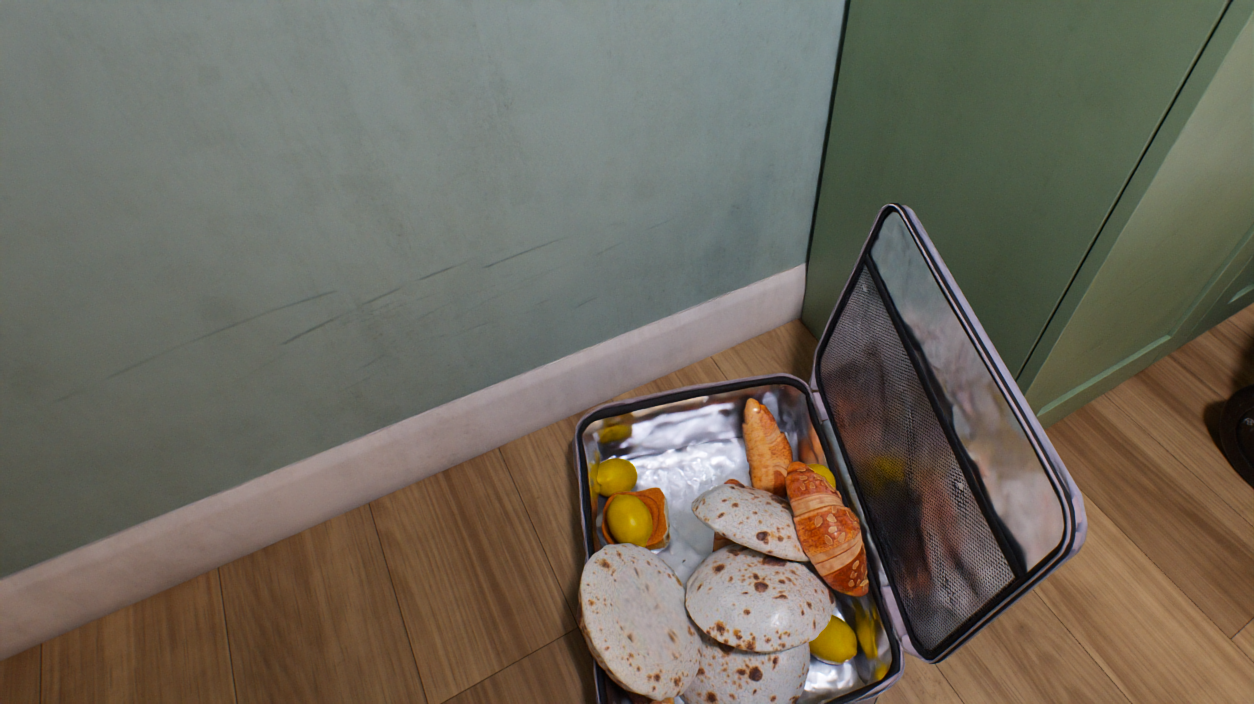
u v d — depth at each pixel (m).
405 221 0.720
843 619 0.879
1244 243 0.898
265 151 0.604
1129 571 0.969
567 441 1.042
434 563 0.907
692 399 0.960
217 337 0.694
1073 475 1.066
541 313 0.914
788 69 0.862
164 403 0.711
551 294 0.901
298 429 0.826
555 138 0.750
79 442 0.690
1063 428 1.124
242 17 0.532
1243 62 0.524
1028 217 0.711
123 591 0.827
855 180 0.942
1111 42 0.569
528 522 0.953
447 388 0.913
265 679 0.804
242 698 0.790
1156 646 0.904
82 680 0.790
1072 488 0.526
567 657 0.843
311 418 0.825
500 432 1.008
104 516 0.762
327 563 0.897
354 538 0.921
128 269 0.608
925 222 0.851
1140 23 0.544
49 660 0.801
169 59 0.525
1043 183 0.679
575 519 0.961
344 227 0.689
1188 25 0.515
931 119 0.777
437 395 0.911
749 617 0.722
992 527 0.604
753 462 0.963
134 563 0.808
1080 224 0.660
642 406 0.938
